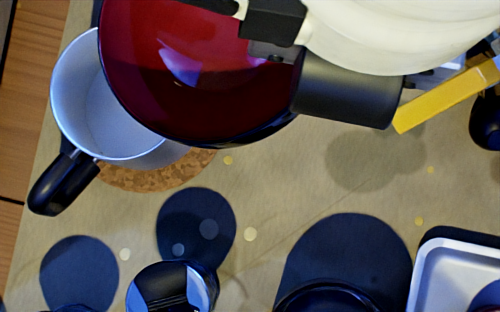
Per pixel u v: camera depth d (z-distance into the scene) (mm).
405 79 447
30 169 847
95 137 837
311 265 834
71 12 851
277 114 530
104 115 837
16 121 849
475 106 834
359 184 836
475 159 833
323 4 325
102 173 838
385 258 832
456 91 765
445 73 420
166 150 748
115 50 573
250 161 840
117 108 837
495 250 811
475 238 830
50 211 756
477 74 765
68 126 753
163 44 594
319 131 839
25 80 850
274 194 838
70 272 842
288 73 577
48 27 851
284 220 837
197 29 599
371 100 417
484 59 811
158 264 740
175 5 595
